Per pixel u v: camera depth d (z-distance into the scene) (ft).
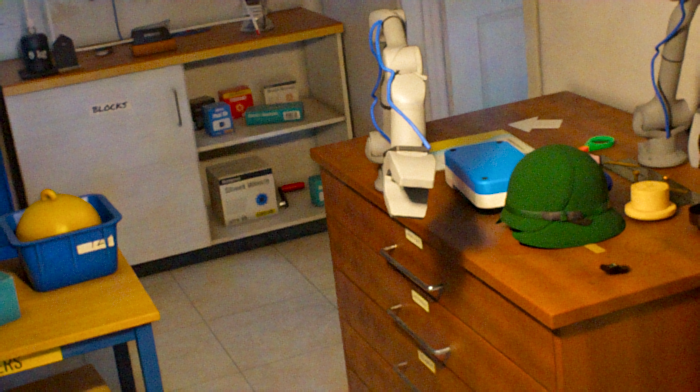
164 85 14.712
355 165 9.507
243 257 15.764
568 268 7.109
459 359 8.151
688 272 6.864
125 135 14.707
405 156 6.817
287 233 16.119
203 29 15.933
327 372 12.395
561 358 6.704
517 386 7.348
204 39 15.261
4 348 8.675
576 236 7.398
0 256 14.613
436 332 8.446
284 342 13.188
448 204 8.398
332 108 16.264
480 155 8.573
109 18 15.733
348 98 16.705
